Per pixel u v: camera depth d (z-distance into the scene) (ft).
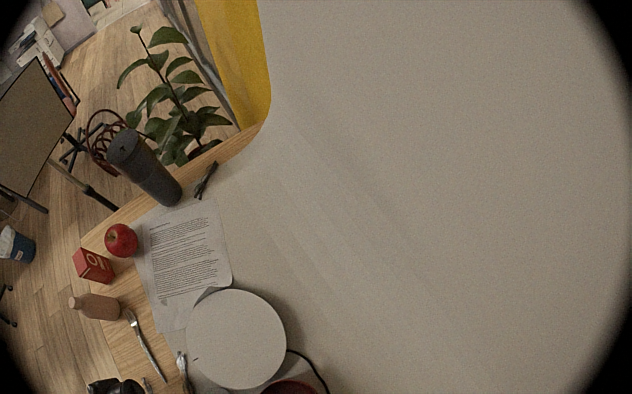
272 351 1.342
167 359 1.409
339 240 1.627
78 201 4.814
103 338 3.462
